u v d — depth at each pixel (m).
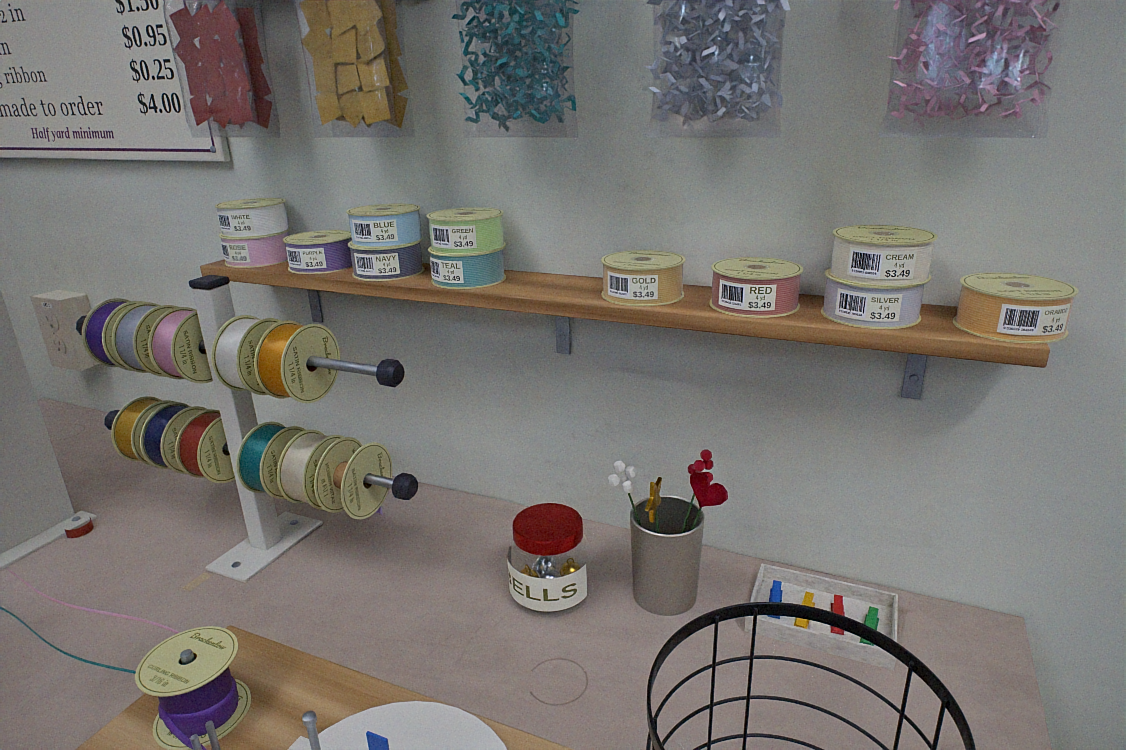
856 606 0.699
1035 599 0.677
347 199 0.842
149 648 0.677
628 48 0.653
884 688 0.608
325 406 0.981
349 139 0.811
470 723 0.535
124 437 0.806
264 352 0.670
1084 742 0.706
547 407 0.829
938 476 0.674
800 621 0.673
